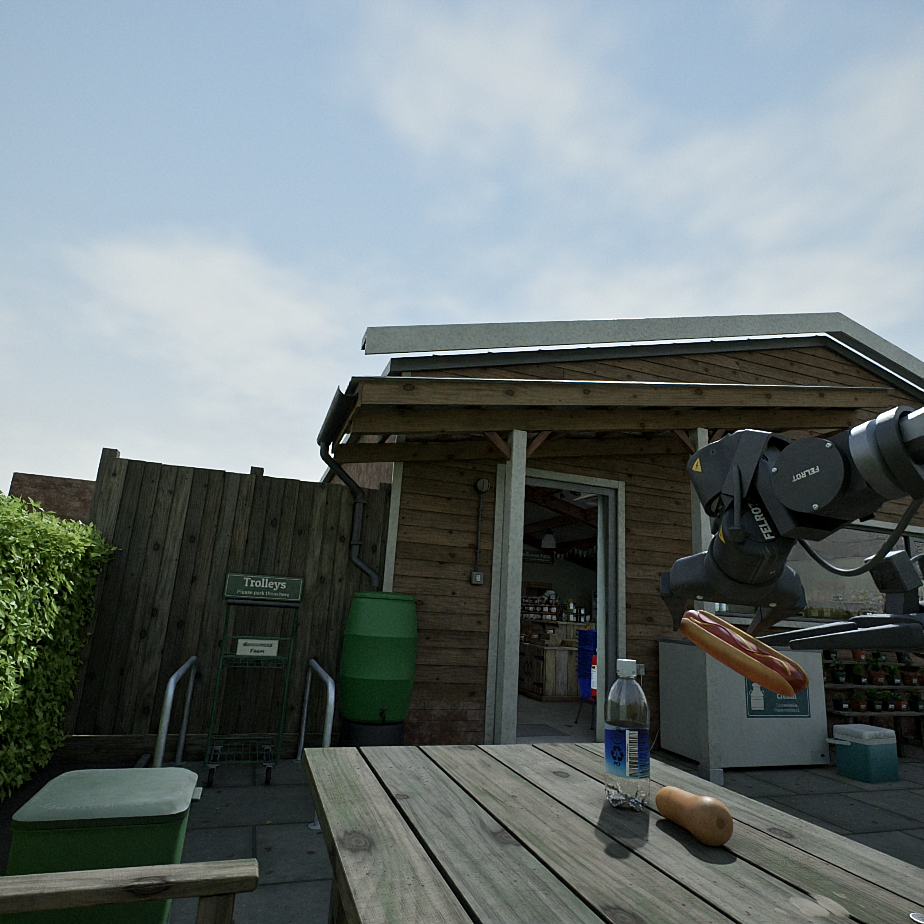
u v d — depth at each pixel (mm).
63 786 1206
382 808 844
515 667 3502
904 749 5367
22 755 2879
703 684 3952
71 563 3059
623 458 5195
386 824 784
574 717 5989
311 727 3890
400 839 737
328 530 4191
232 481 4040
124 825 1103
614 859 715
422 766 1074
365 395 3271
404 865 664
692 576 554
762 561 465
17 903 771
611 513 5067
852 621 704
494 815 846
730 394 4190
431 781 986
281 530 4086
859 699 4739
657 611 5002
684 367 5650
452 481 4607
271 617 3950
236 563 3942
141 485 3851
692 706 4374
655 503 5216
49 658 2961
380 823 786
